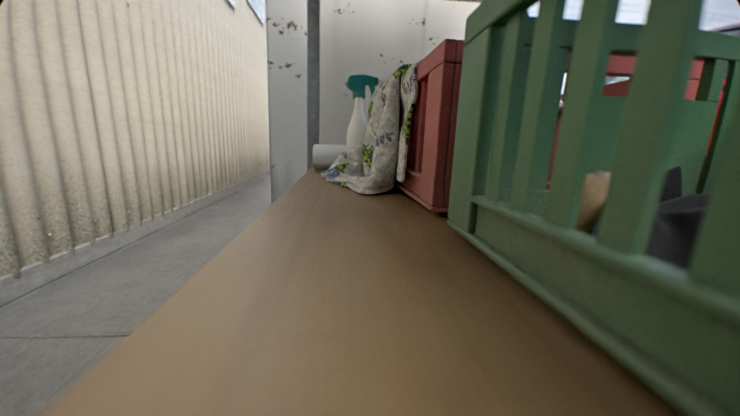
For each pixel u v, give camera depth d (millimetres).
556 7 139
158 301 727
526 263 156
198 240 1169
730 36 233
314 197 407
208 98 1749
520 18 168
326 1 951
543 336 122
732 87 242
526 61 226
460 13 994
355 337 118
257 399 87
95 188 949
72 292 753
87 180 925
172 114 1359
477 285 166
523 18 168
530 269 152
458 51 275
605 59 116
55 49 801
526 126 159
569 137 129
